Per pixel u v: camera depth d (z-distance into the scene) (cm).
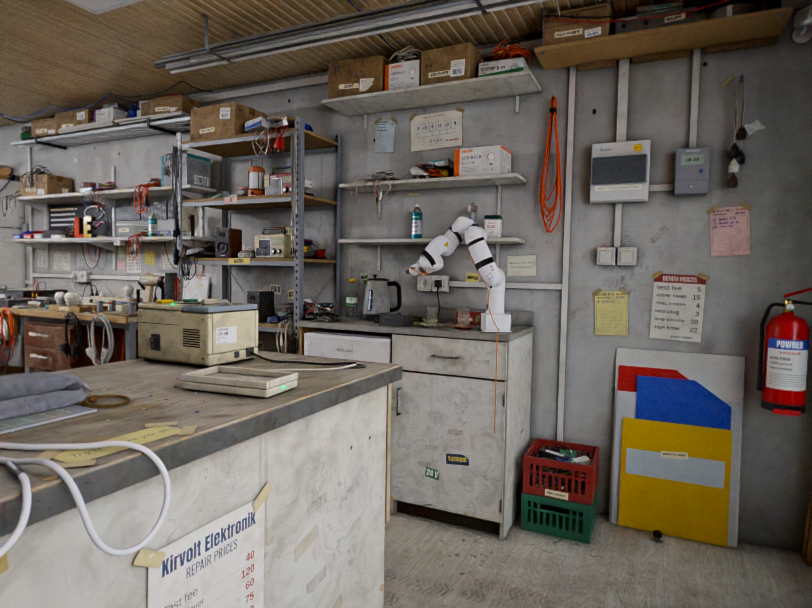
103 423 70.2
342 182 314.2
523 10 238.3
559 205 262.4
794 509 226.9
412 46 278.8
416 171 273.6
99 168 404.0
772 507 230.3
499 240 254.1
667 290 243.6
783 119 222.6
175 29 263.3
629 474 247.6
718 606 188.6
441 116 286.0
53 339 325.5
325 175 319.0
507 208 273.4
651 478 243.6
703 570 211.7
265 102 335.4
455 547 226.0
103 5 228.7
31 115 418.9
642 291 248.3
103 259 406.6
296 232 281.0
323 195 320.2
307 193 309.2
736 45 224.6
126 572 61.9
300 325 270.3
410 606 185.5
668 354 244.3
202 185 347.0
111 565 60.1
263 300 302.3
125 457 57.9
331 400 93.8
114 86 348.2
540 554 221.6
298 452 91.0
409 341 245.1
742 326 232.0
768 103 224.5
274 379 86.8
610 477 257.9
